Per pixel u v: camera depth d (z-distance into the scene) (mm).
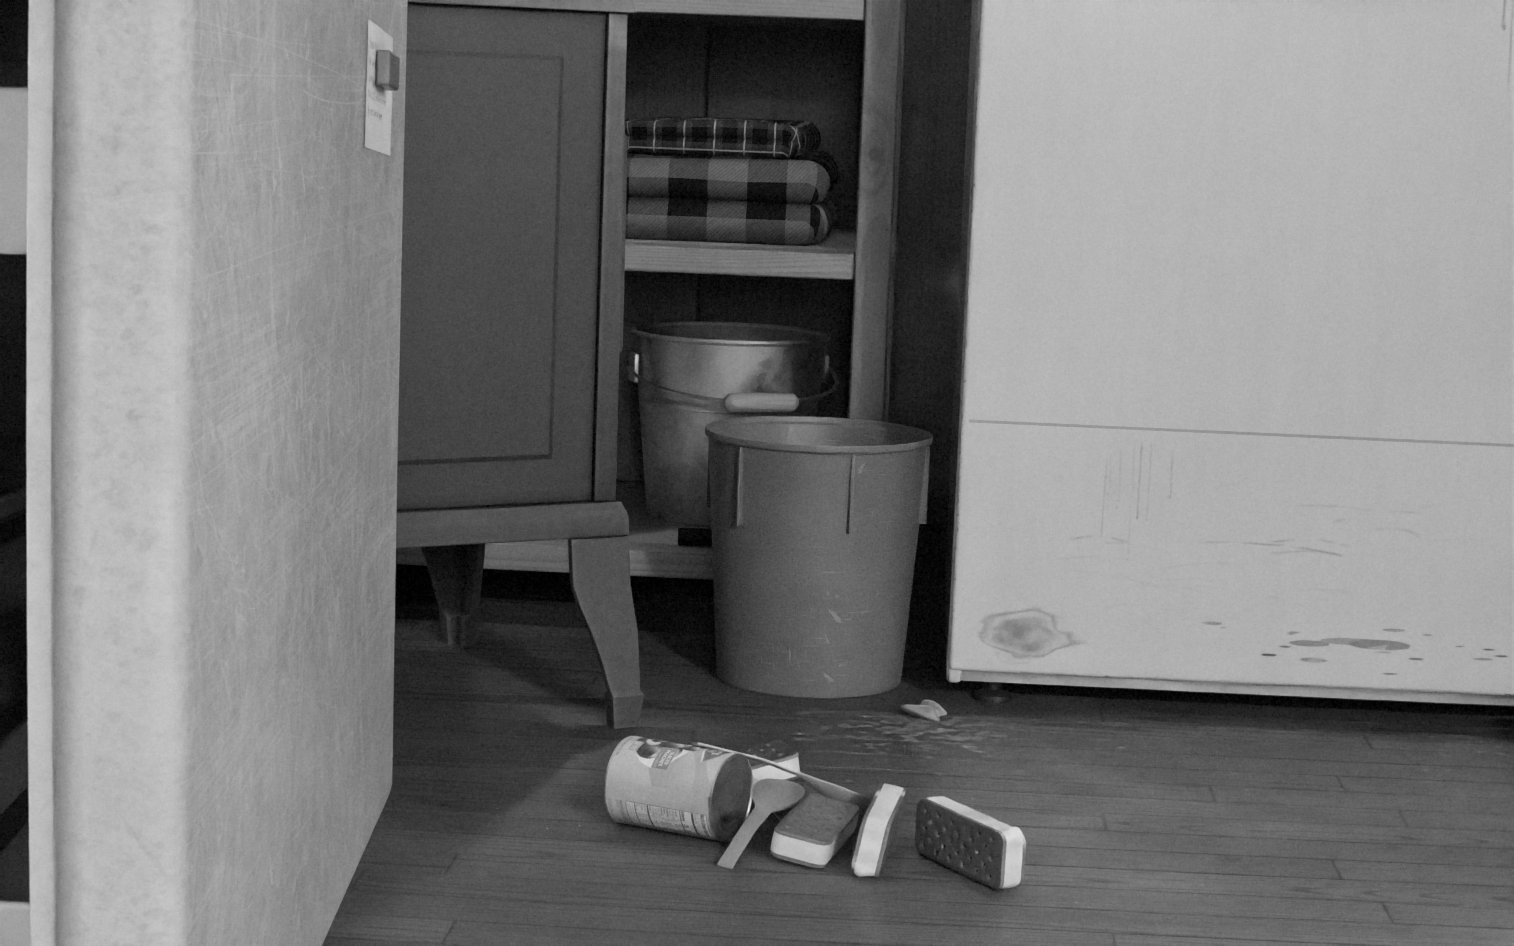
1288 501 2640
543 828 2206
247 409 1181
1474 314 2601
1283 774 2469
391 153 1690
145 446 1036
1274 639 2660
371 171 1592
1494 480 2622
